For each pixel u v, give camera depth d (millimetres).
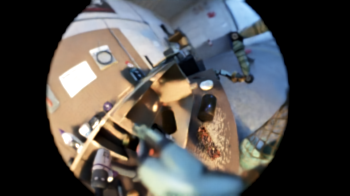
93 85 328
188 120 283
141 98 405
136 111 359
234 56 1855
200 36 2924
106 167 91
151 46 996
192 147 193
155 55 1030
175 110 393
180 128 274
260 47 917
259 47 965
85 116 251
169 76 366
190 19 2364
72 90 192
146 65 803
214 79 405
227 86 1216
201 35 2856
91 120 211
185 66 835
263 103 439
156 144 51
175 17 2518
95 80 343
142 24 908
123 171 130
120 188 108
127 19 607
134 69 523
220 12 1378
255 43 1282
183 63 817
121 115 90
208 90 368
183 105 384
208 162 124
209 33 2578
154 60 983
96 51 324
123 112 94
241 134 497
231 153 103
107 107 328
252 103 599
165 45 1430
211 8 1423
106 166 94
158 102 511
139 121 358
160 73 190
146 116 403
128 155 301
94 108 315
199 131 197
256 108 508
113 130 388
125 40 586
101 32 337
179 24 2795
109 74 441
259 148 185
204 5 1436
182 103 404
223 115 207
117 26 499
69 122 146
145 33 934
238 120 644
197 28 2636
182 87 384
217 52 3150
